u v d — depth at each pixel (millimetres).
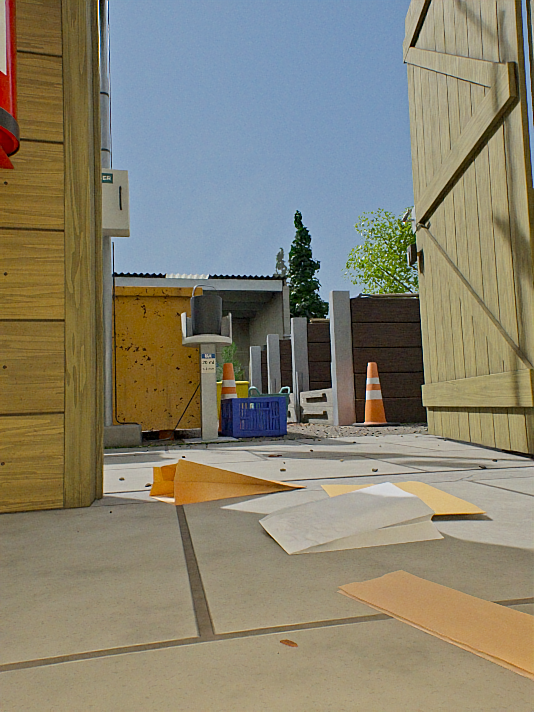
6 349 936
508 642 357
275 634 387
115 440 2424
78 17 1022
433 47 2152
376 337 4064
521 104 1409
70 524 795
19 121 981
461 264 1889
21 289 952
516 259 1453
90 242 990
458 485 1030
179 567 556
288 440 2510
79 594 488
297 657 351
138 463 1669
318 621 407
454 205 1945
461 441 2121
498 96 1496
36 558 617
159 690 318
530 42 1410
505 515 756
